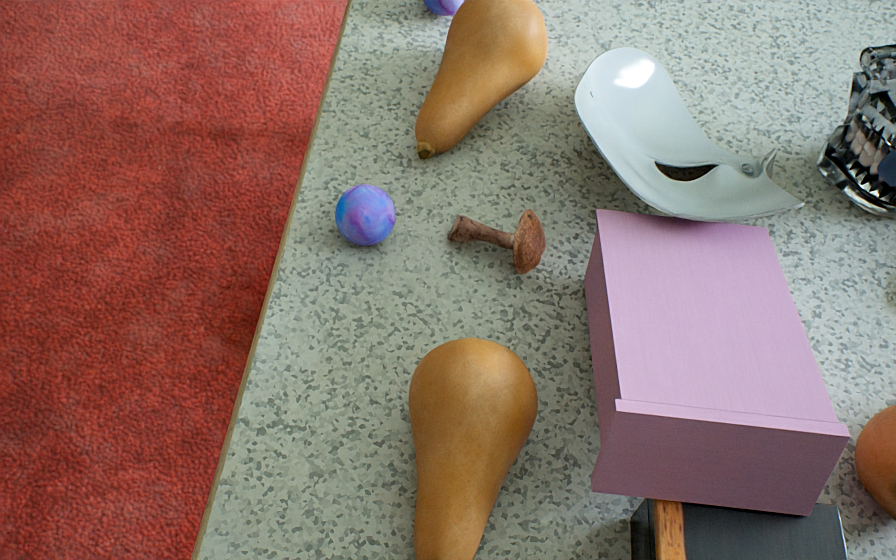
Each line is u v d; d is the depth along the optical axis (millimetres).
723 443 428
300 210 587
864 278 591
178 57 1635
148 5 1692
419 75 652
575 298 569
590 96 583
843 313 577
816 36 699
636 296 483
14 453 1258
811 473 437
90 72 1603
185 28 1671
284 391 525
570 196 608
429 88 647
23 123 1538
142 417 1296
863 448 493
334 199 594
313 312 551
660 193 568
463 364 466
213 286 1409
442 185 605
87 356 1337
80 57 1619
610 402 461
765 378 445
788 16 708
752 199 558
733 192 569
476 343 476
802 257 596
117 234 1443
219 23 1683
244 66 1636
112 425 1287
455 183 607
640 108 633
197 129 1558
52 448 1265
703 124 647
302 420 517
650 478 445
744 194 566
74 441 1272
